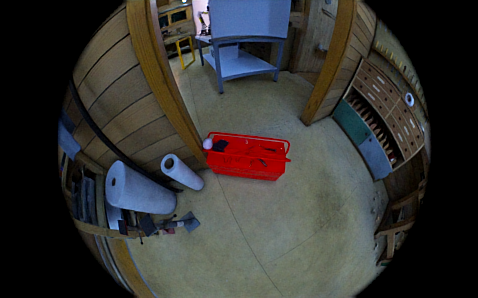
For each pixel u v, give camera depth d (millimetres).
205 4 867
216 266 476
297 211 689
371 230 429
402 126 275
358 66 565
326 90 704
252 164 650
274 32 859
